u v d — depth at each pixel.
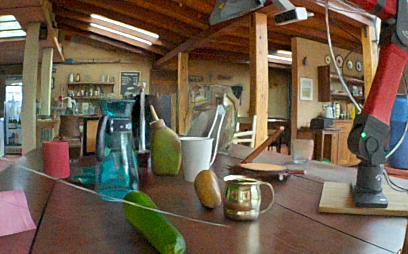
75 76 6.761
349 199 0.534
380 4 0.497
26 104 3.347
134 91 7.382
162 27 5.165
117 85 7.212
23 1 2.495
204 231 0.433
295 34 4.920
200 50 6.482
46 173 0.713
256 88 3.085
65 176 0.737
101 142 0.508
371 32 3.121
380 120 0.515
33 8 2.773
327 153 4.636
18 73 6.128
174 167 0.821
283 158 1.168
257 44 3.051
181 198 0.608
